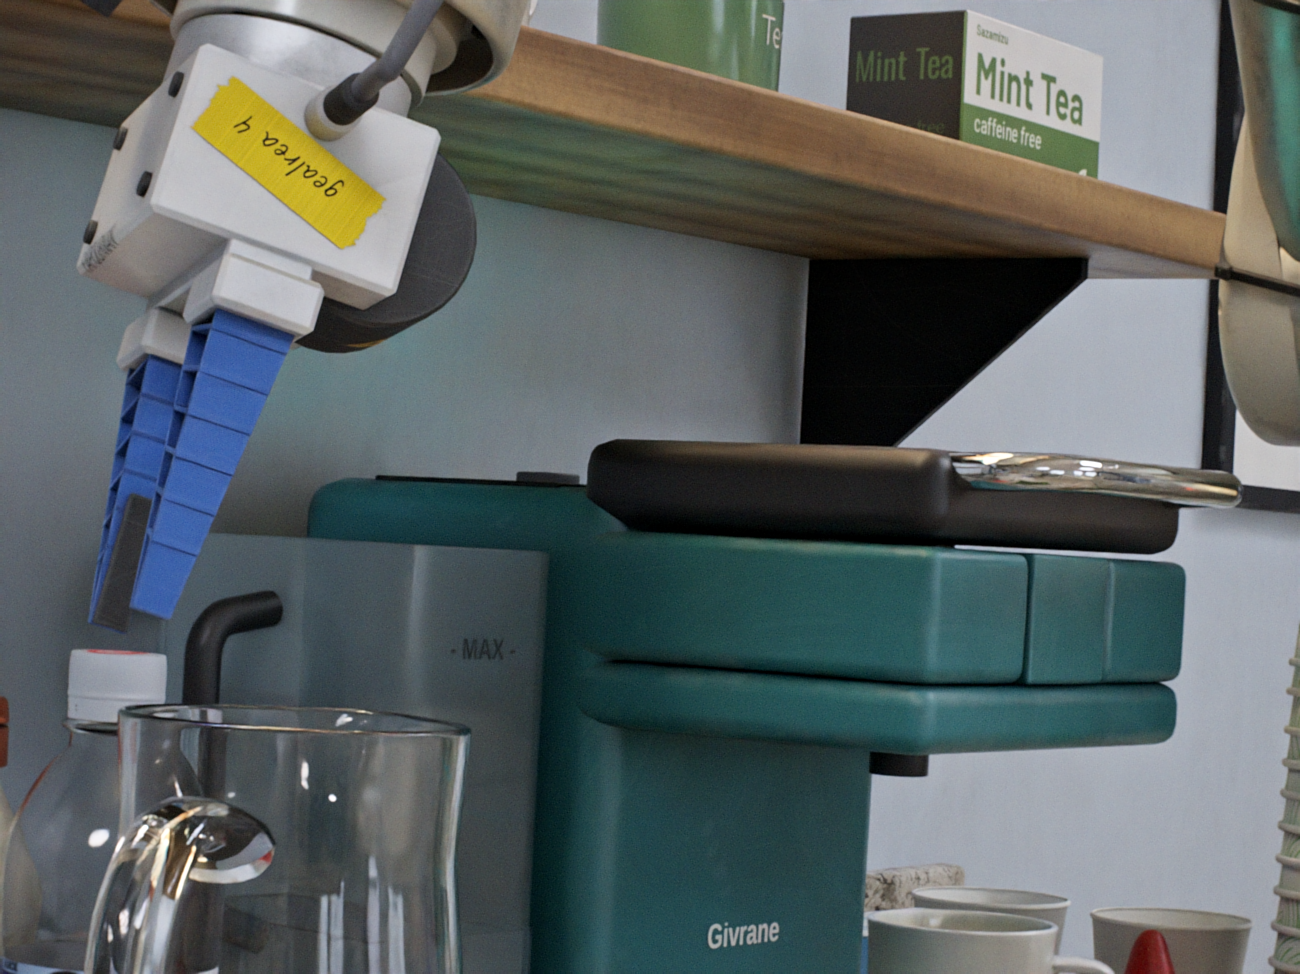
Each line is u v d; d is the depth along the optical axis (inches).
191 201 27.14
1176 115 76.36
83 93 44.00
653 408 59.55
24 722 47.06
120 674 39.53
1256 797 81.27
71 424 47.66
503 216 55.80
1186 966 59.33
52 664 47.50
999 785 70.44
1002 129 58.52
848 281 62.69
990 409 69.54
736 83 47.52
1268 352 48.59
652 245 59.36
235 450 27.22
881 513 41.54
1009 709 42.60
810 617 42.01
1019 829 71.25
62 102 45.06
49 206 47.12
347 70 28.29
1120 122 74.04
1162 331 76.05
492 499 45.49
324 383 52.21
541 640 44.71
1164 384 76.22
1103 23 73.26
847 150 49.99
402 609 41.94
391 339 53.52
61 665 47.65
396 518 46.44
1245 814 80.78
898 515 41.38
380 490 46.85
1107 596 44.85
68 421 47.61
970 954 51.71
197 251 27.93
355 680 46.77
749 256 61.91
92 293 47.91
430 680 45.90
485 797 43.27
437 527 45.96
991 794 70.17
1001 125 58.49
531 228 56.44
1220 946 59.48
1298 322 48.17
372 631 46.20
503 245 55.83
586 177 51.28
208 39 28.36
